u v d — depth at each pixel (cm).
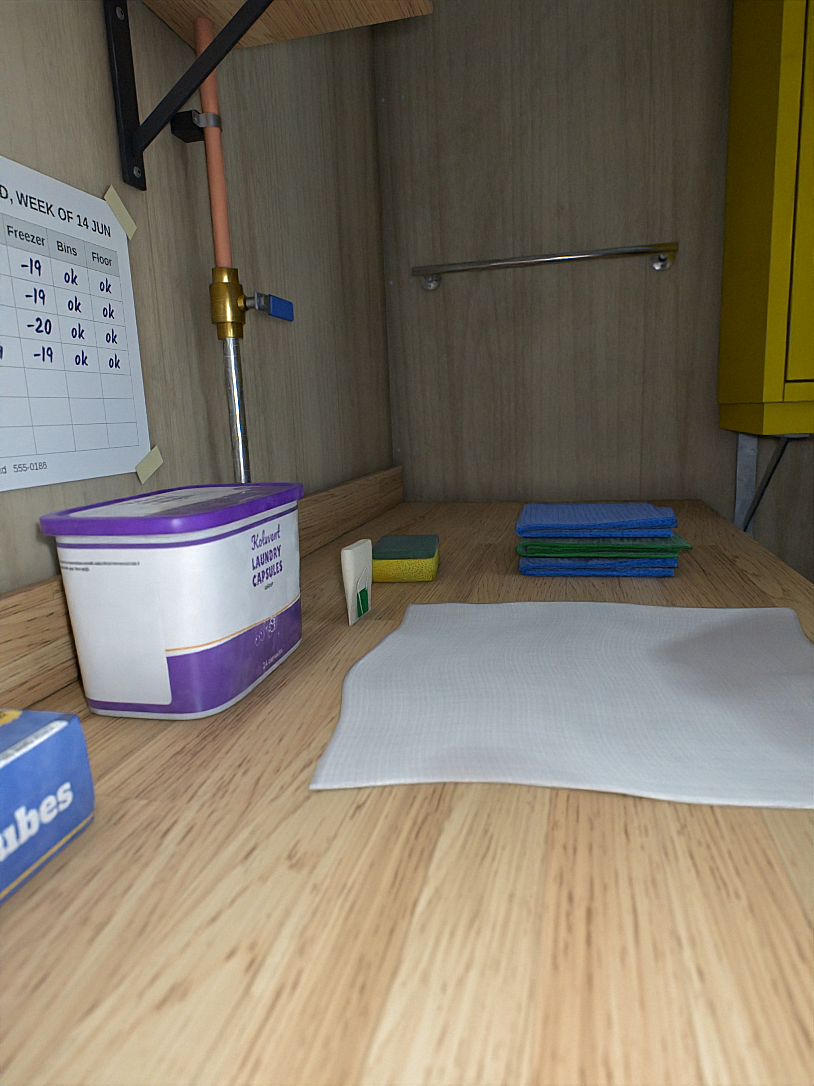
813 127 79.7
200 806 30.2
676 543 67.5
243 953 21.7
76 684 45.2
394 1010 19.4
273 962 21.3
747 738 33.9
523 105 113.6
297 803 30.1
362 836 27.5
